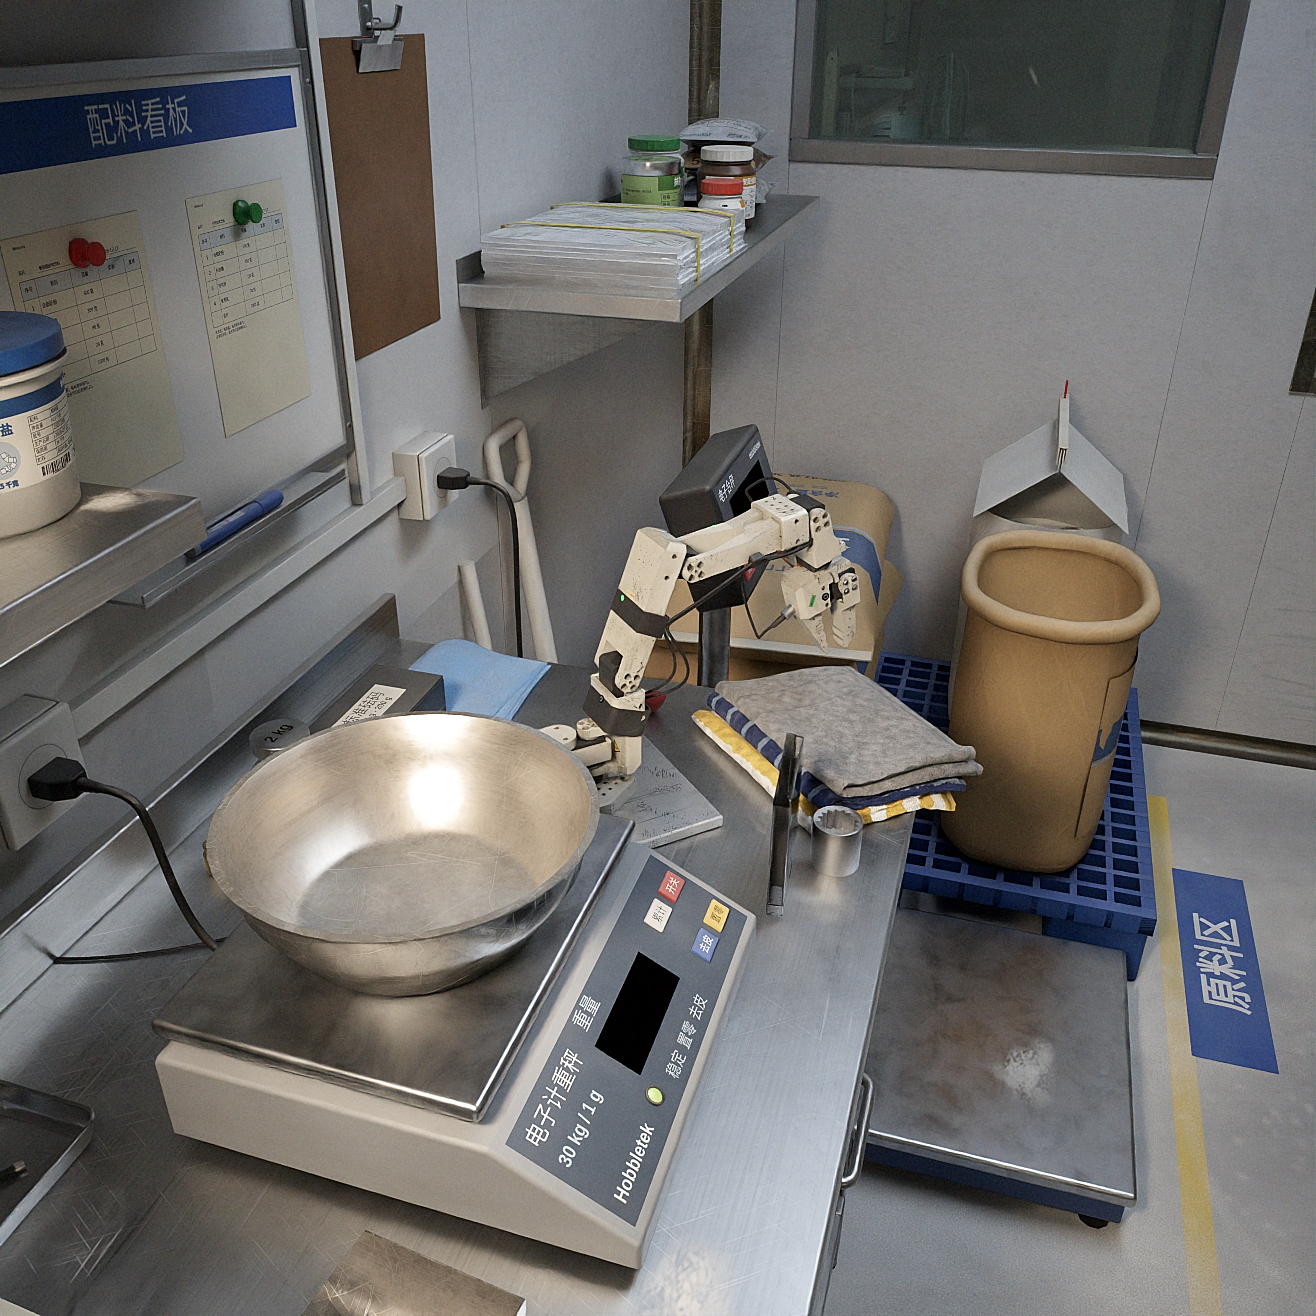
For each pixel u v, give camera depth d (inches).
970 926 80.01
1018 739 76.32
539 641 72.79
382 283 53.03
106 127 35.88
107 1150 31.48
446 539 63.54
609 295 58.21
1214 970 81.87
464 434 63.73
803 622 46.02
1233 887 89.60
